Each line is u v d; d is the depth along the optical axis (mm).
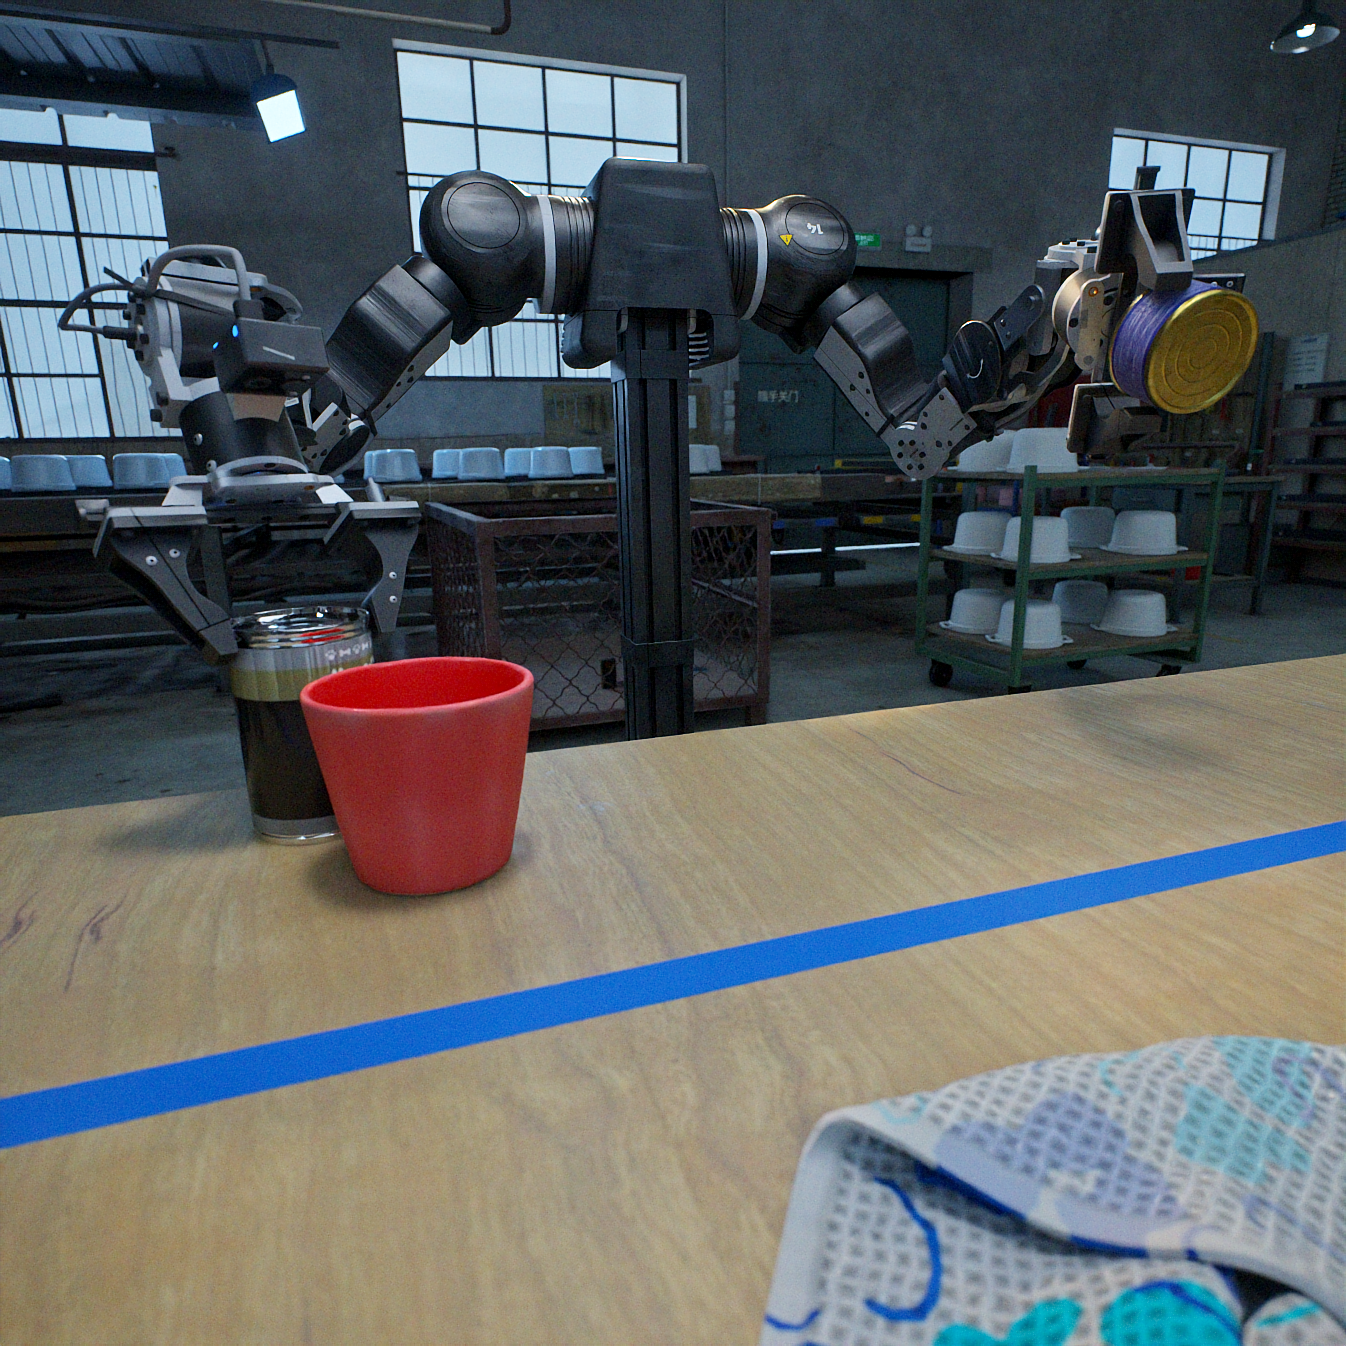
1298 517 6154
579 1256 224
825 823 481
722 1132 264
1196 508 4880
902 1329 201
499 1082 287
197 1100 281
